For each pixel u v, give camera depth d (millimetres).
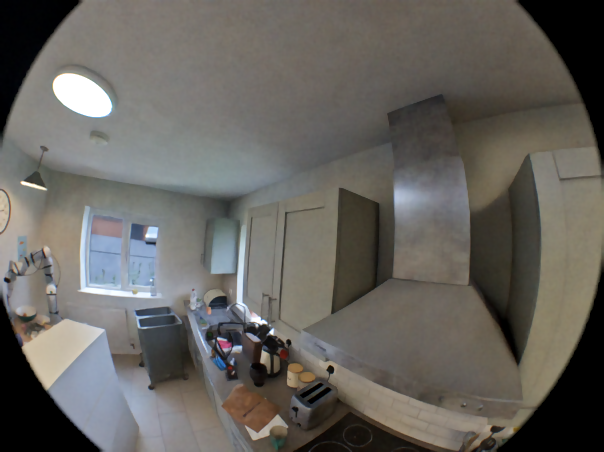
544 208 177
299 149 1053
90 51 210
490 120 457
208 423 953
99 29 160
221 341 1581
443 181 459
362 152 997
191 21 271
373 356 337
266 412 664
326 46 385
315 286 700
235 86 555
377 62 412
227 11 265
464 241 393
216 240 2094
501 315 367
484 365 174
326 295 640
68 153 799
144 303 1836
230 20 294
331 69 471
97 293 1401
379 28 297
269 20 306
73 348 386
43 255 669
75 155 865
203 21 281
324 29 329
